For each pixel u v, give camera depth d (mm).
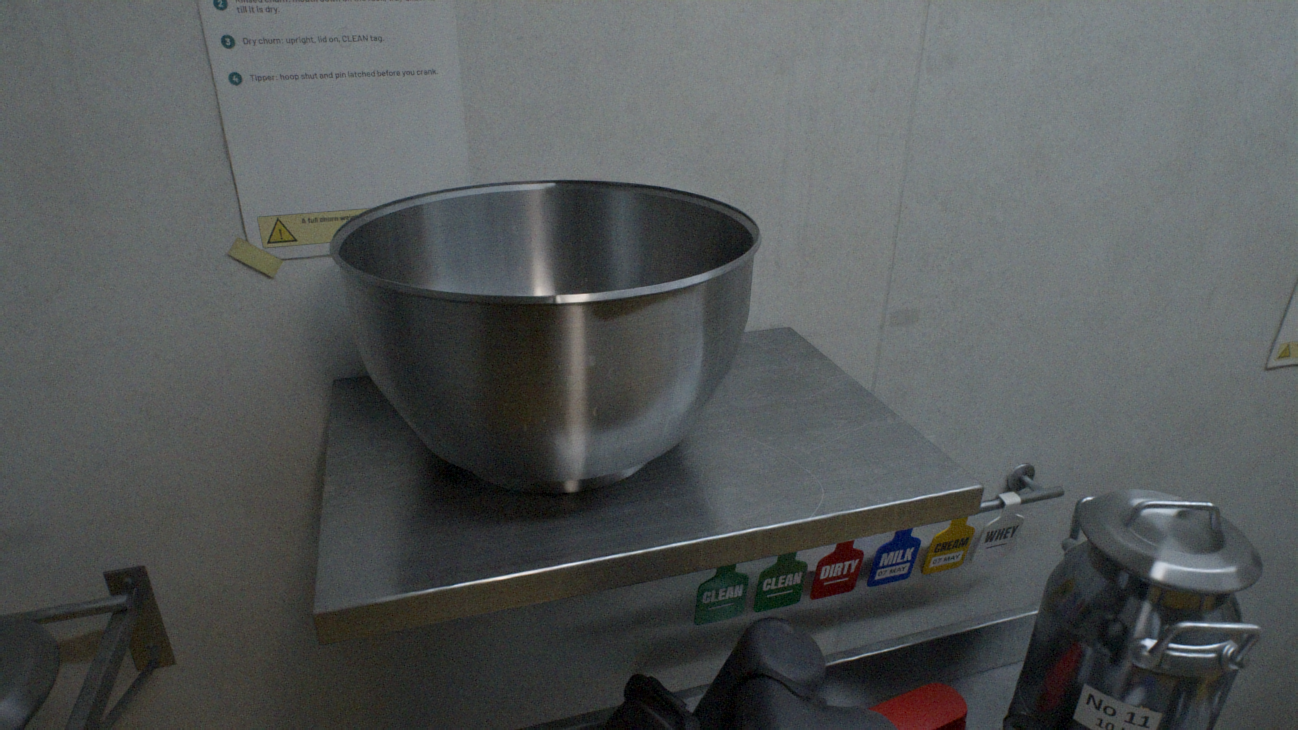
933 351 1055
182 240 733
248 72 693
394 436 722
